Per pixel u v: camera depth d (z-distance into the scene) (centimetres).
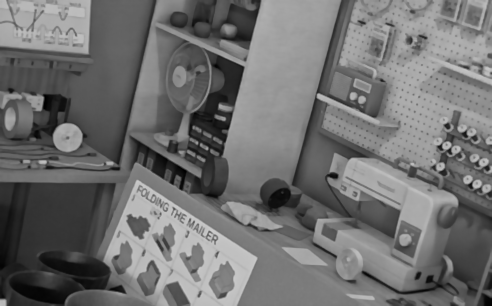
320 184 389.7
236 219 345.0
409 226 313.8
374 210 369.9
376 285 316.5
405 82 357.7
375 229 341.2
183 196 225.6
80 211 420.5
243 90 368.2
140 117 418.2
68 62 356.2
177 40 416.5
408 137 356.2
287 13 368.6
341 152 382.3
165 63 416.7
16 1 345.5
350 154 379.0
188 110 411.3
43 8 352.2
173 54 414.2
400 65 359.5
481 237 335.9
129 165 422.8
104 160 354.4
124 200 238.6
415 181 322.2
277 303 201.1
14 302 206.2
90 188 419.7
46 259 230.9
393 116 361.3
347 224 339.1
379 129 366.1
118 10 399.7
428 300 314.5
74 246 424.4
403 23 358.9
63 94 374.0
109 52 403.6
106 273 230.6
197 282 216.9
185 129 413.0
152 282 226.2
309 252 330.8
